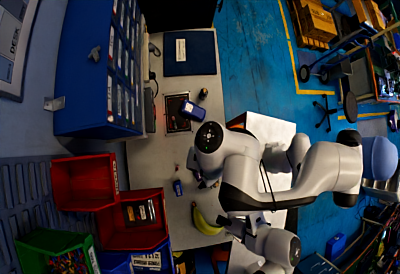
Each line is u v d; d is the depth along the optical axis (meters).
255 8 1.889
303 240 1.907
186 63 0.829
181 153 0.831
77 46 0.302
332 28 1.644
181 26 0.850
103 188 0.356
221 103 0.865
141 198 0.482
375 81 1.279
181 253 1.084
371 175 1.296
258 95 1.851
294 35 1.963
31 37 0.187
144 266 0.547
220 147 0.366
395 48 0.847
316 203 1.945
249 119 1.051
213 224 0.843
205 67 0.842
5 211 0.115
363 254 1.304
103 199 0.353
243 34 1.850
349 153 0.313
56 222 0.263
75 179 0.343
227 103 1.798
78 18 0.302
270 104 1.870
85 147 0.453
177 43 0.825
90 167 0.352
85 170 0.350
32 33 0.187
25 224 0.158
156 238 0.539
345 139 0.380
